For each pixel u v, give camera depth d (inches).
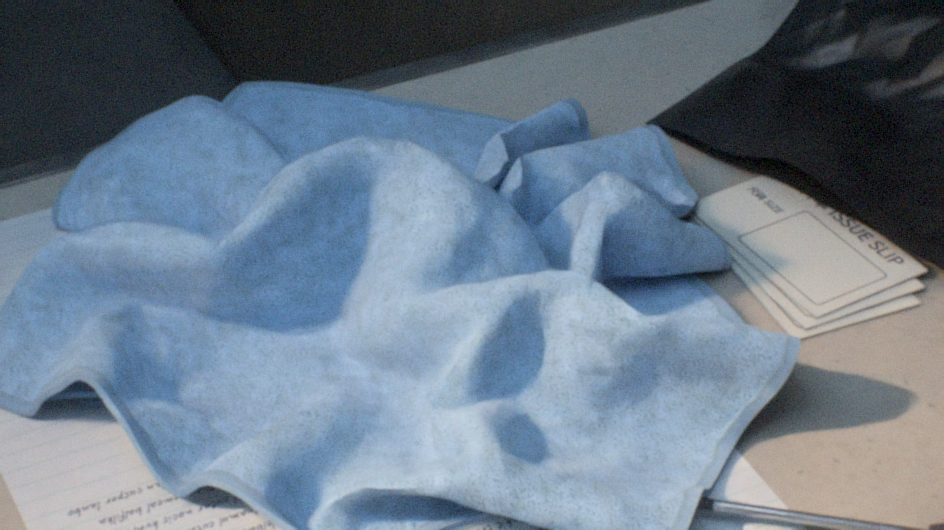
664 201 28.55
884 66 32.12
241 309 26.91
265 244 26.50
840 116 30.85
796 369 27.05
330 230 27.04
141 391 25.66
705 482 25.17
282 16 80.63
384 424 25.93
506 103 31.97
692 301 27.96
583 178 28.93
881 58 32.19
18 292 27.32
